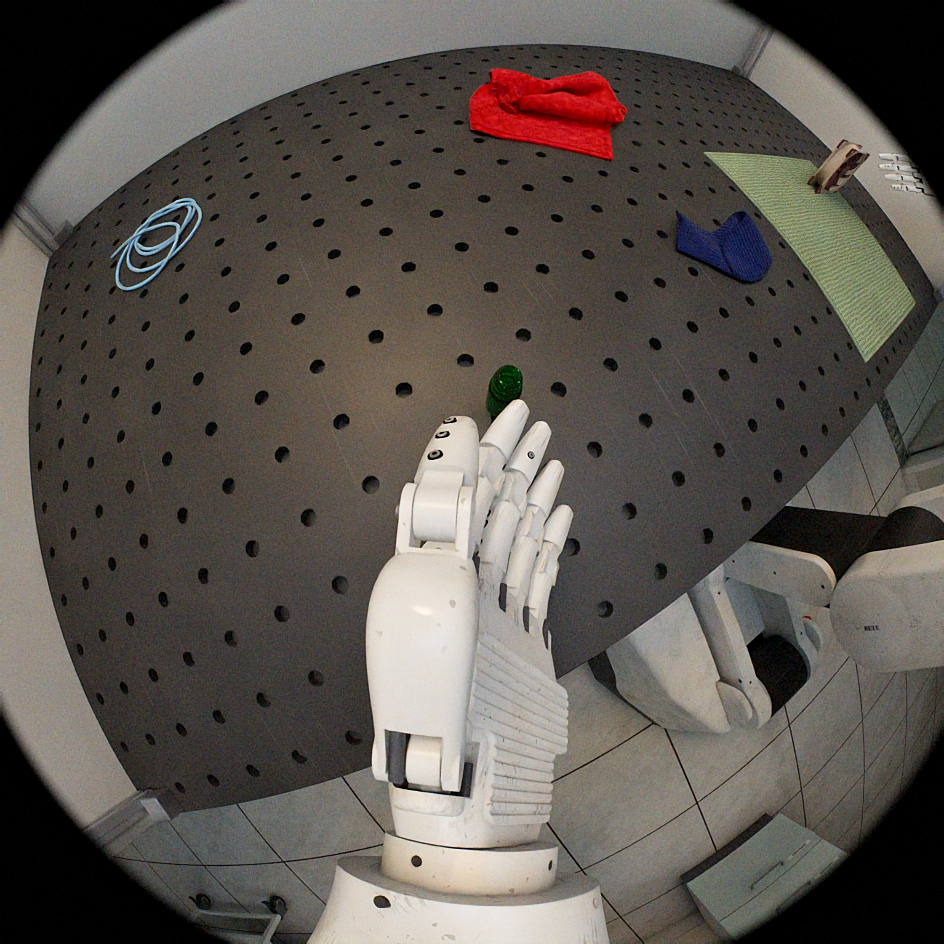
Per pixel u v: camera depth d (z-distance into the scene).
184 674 0.243
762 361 0.326
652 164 0.377
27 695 0.144
